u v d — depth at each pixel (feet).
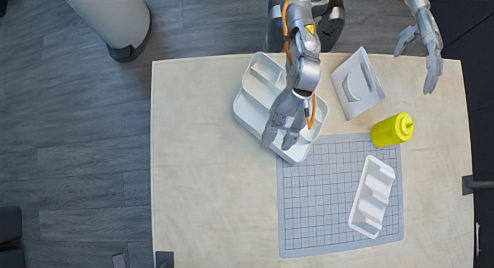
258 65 2.537
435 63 1.715
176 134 2.708
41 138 5.273
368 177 2.656
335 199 2.666
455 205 2.690
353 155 2.717
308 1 1.705
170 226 2.611
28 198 5.113
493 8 3.466
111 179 5.230
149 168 5.276
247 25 5.634
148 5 5.647
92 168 5.241
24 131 5.277
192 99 2.749
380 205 2.554
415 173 2.720
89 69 5.467
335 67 2.821
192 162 2.683
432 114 2.798
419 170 2.725
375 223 2.452
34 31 5.552
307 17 1.687
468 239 2.647
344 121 2.761
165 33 5.581
